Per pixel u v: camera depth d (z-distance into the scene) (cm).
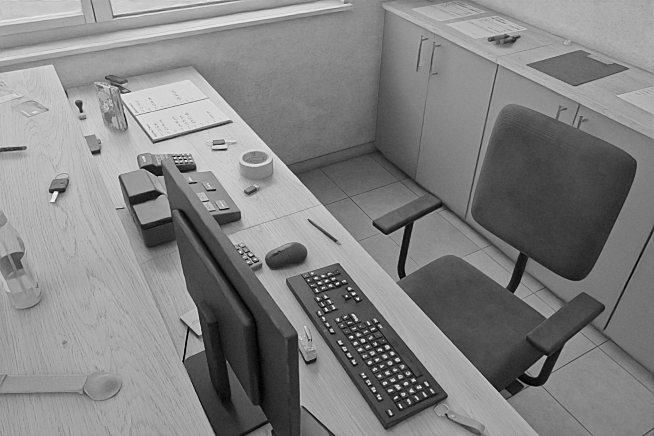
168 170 99.3
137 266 89.8
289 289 132.2
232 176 171.1
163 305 127.4
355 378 109.9
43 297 83.9
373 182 304.0
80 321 80.2
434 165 273.8
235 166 175.7
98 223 98.6
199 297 100.4
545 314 227.7
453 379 112.4
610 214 140.1
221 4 245.9
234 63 253.7
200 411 68.8
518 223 161.2
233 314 80.7
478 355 149.1
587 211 142.7
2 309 81.8
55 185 106.0
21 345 76.6
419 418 105.2
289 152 298.5
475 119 238.0
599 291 206.3
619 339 204.7
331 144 310.6
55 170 112.2
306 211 157.2
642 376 203.8
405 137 288.9
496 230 168.7
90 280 87.0
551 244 154.1
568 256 151.1
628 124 174.7
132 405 69.4
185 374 73.2
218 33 242.1
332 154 314.1
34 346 76.5
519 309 163.1
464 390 110.3
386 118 299.5
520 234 161.8
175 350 76.3
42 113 132.0
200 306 95.1
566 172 144.1
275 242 146.1
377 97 308.9
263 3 255.5
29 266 79.7
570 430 185.8
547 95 200.7
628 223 186.9
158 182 154.8
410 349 117.2
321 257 141.6
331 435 97.3
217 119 198.4
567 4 227.3
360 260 140.9
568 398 195.7
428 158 276.5
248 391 88.9
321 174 309.6
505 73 215.3
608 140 184.2
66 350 76.0
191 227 94.4
